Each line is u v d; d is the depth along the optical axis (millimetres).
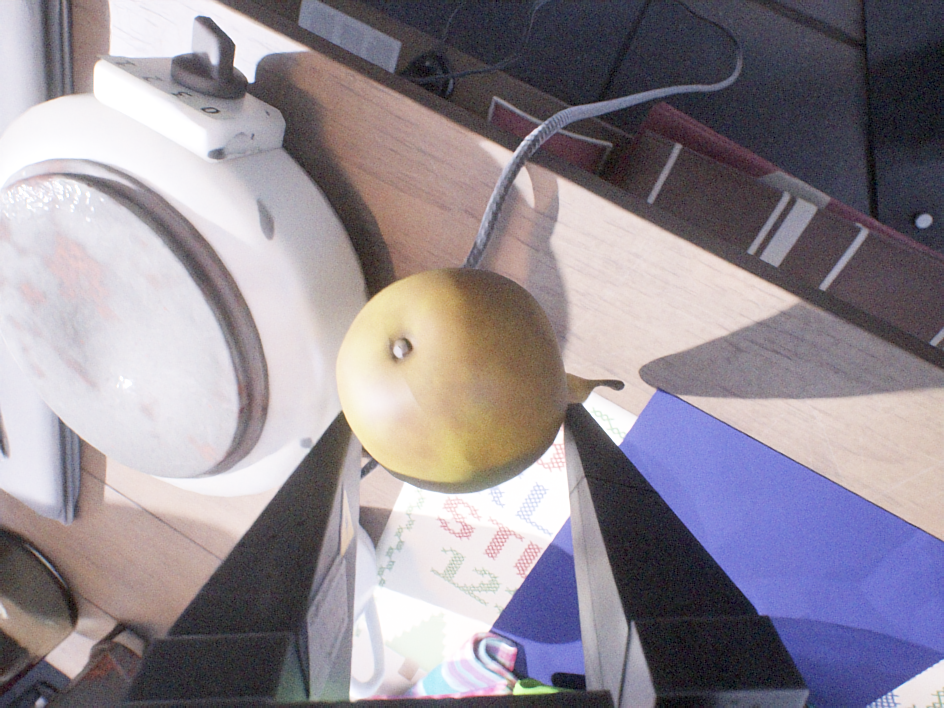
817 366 231
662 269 237
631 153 738
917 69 757
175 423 269
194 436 268
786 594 280
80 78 304
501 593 353
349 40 868
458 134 244
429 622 391
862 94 799
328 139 267
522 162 234
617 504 137
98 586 551
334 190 277
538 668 369
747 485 263
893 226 838
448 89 838
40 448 446
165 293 235
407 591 385
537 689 346
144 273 234
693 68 856
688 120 725
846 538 257
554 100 801
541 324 149
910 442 231
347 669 148
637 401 266
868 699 288
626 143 791
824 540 261
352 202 276
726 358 243
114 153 229
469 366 133
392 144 256
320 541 129
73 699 477
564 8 884
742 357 240
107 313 255
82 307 260
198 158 225
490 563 345
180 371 252
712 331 240
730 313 235
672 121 711
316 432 268
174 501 442
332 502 139
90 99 234
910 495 239
